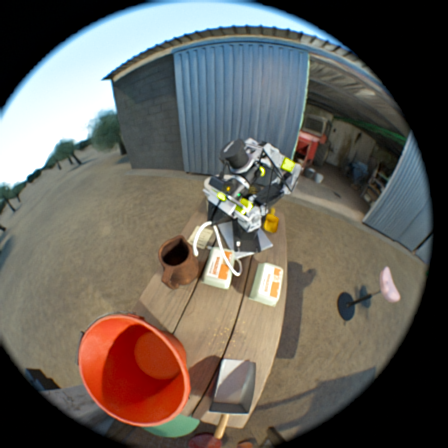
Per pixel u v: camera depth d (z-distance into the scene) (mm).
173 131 2415
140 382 167
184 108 1819
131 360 231
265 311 368
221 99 1504
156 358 265
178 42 732
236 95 1383
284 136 1581
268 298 344
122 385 124
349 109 1561
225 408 123
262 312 367
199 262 528
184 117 1957
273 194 432
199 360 269
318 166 4029
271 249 551
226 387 193
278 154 278
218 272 423
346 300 759
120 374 156
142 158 3292
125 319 197
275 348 267
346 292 831
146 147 2961
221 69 1067
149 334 323
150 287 452
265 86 1088
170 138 2574
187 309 396
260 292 361
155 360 260
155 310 390
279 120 1424
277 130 1565
